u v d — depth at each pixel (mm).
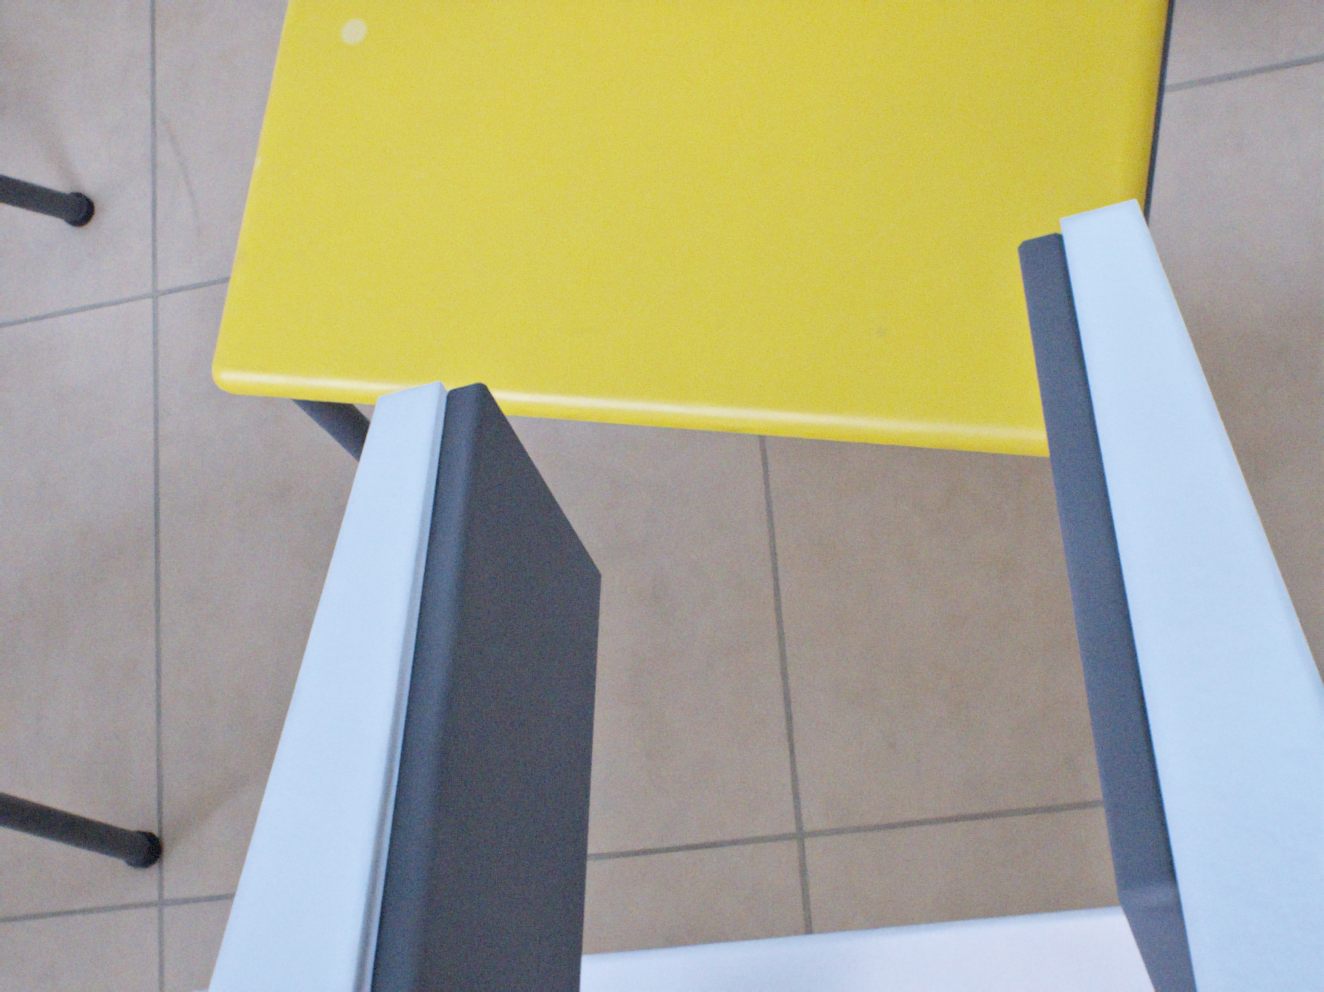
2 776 1445
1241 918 60
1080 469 75
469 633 82
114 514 1468
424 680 80
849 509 1295
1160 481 72
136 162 1537
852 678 1268
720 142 870
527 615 89
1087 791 1207
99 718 1432
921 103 845
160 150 1533
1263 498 1216
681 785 1286
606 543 1342
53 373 1515
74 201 1518
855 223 841
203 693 1410
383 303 903
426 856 74
